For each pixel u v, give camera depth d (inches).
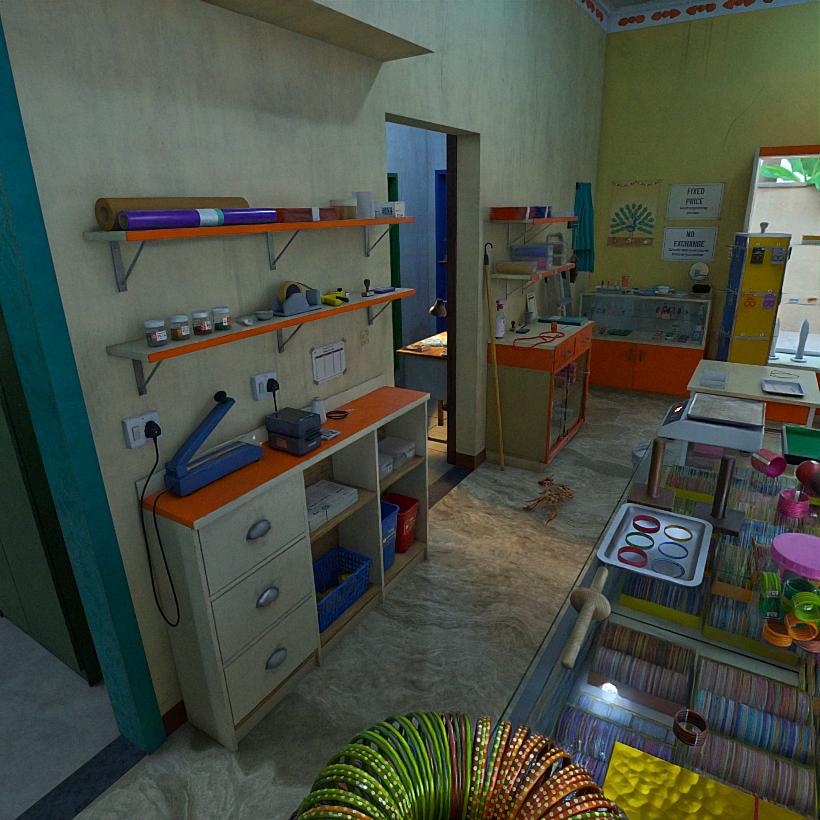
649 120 190.03
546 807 11.98
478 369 142.32
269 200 75.29
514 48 130.43
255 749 73.17
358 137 88.60
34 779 69.29
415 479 108.01
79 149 53.80
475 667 85.76
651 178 195.13
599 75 188.50
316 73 78.64
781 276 136.48
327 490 89.16
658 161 192.38
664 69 183.19
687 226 193.69
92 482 60.07
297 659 81.04
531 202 154.55
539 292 171.69
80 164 54.12
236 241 71.77
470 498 136.02
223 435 75.20
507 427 148.51
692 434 70.02
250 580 70.08
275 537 72.79
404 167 224.81
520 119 139.64
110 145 56.26
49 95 50.74
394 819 12.15
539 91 147.02
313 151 80.73
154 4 57.50
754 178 164.92
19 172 49.39
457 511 130.34
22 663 87.95
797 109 168.04
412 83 98.46
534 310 167.42
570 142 174.09
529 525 123.84
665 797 26.86
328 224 74.60
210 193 67.28
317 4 64.28
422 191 238.91
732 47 171.83
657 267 202.82
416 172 232.68
